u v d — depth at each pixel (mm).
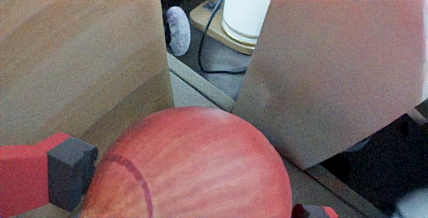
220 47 475
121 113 155
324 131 169
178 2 1760
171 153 52
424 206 1035
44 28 68
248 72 186
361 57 105
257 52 162
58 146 53
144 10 107
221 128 61
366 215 211
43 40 71
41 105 89
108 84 124
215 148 54
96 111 129
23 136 87
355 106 130
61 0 67
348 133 151
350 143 156
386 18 81
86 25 85
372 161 1201
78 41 87
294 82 157
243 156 56
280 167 65
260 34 147
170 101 206
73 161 50
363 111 127
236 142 58
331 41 113
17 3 52
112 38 104
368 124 131
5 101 69
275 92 180
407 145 1275
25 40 64
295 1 111
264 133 241
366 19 89
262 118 222
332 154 182
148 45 130
